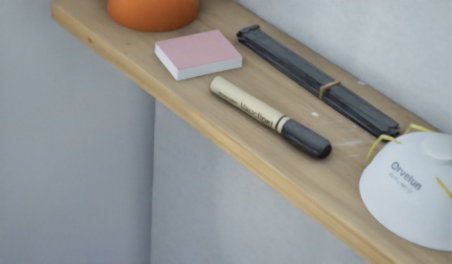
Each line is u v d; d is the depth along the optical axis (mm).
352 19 946
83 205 1286
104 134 1244
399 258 759
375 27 926
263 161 846
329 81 934
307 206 820
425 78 900
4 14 1044
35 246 1263
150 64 954
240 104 894
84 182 1264
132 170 1317
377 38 929
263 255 1212
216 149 1209
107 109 1225
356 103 908
